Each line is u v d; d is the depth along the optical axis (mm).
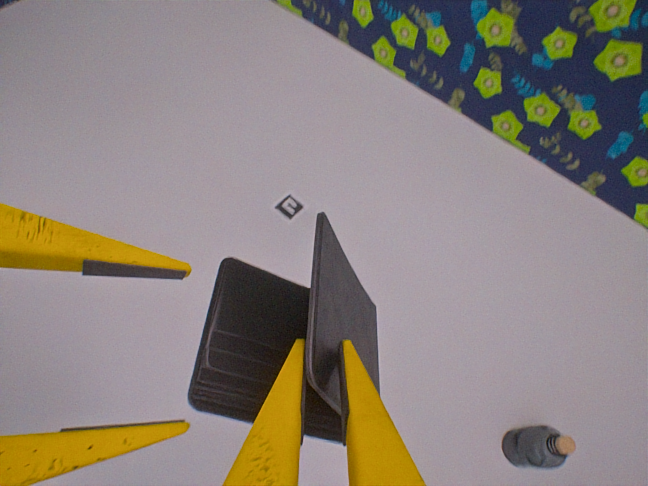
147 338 495
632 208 603
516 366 503
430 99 714
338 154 645
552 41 526
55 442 144
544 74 561
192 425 453
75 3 790
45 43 732
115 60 719
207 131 653
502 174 644
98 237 185
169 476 428
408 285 546
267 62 737
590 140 578
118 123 652
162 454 438
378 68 745
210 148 637
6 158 608
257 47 755
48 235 173
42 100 667
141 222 569
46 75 694
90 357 481
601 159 586
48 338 488
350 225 585
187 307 516
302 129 666
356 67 743
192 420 455
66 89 681
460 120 694
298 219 585
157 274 199
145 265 192
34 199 578
